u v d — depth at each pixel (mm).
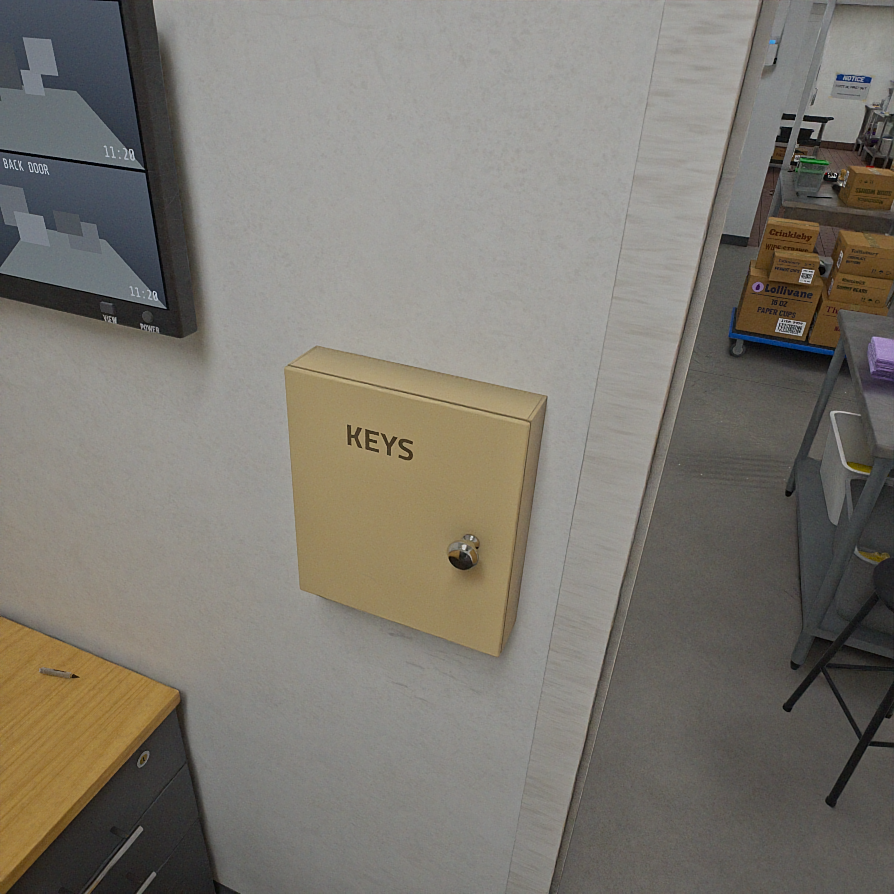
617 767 1930
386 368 715
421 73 587
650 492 739
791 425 3766
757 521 2978
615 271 601
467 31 559
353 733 1070
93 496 1043
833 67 14624
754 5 473
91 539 1098
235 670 1114
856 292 4178
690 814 1822
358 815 1175
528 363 672
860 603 2130
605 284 609
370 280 696
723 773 1931
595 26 524
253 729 1176
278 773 1212
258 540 945
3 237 778
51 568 1185
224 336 802
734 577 2653
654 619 2436
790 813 1839
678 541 2828
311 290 728
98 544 1097
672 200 547
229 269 756
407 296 689
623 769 1925
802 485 2868
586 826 1780
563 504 731
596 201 581
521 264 630
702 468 3331
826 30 5260
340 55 605
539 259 621
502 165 596
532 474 703
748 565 2719
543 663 848
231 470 902
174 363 852
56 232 744
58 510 1096
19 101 683
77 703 1136
